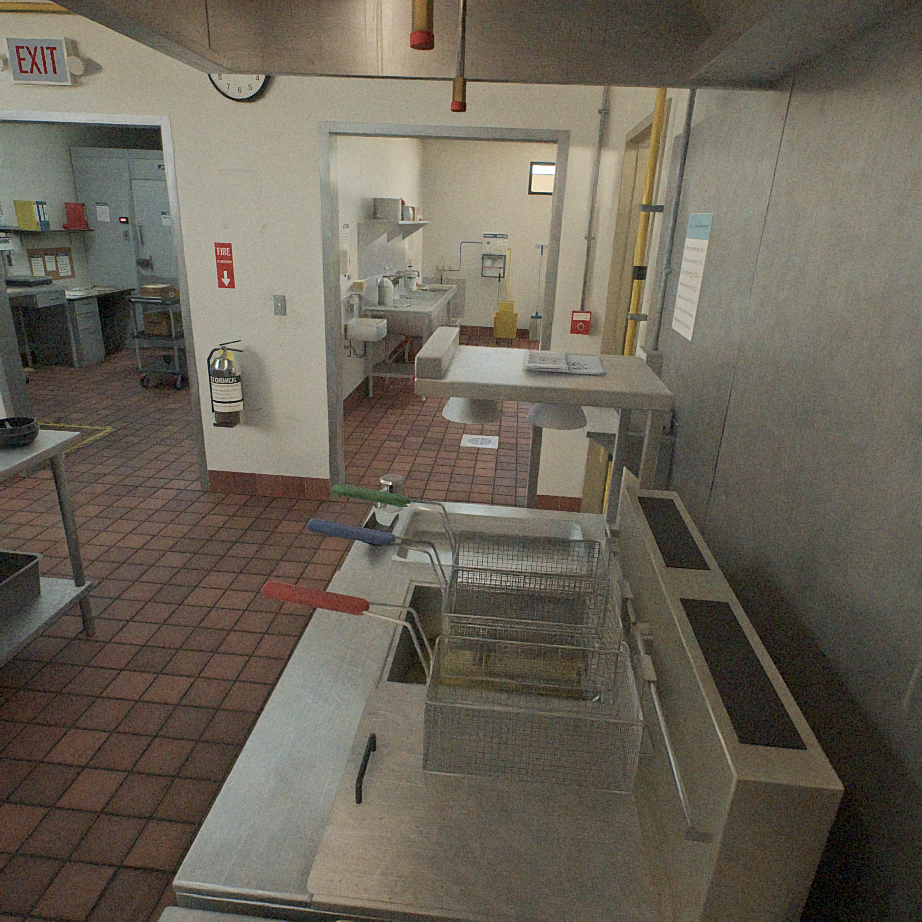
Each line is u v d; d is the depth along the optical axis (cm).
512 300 991.4
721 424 149.6
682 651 90.8
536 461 389.7
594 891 84.0
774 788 68.6
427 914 80.7
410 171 831.5
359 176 577.3
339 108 330.9
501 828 92.1
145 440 501.0
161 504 395.5
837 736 91.2
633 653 121.8
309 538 362.7
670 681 95.7
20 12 328.3
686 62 133.8
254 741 105.5
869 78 95.4
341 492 135.4
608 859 88.3
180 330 651.0
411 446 514.7
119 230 774.9
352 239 568.9
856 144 97.8
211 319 376.6
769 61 117.5
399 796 96.4
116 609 291.5
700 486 162.7
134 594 303.3
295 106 332.4
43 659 257.8
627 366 164.1
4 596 237.7
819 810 69.2
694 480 168.2
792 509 110.4
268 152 341.4
